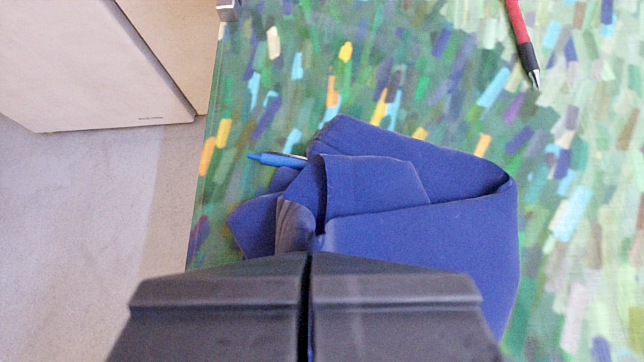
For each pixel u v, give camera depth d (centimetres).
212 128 28.2
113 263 98.0
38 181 111.1
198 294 5.0
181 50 80.1
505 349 20.2
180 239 99.0
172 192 105.1
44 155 114.9
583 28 28.7
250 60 30.7
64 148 115.3
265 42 31.4
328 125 26.0
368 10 31.7
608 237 22.1
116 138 114.9
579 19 29.1
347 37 30.7
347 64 29.5
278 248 17.7
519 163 24.6
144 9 69.4
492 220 20.8
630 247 21.8
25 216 106.6
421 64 28.8
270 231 21.8
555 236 22.5
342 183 21.3
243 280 5.3
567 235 22.4
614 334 20.0
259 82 29.6
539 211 23.2
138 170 109.3
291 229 15.9
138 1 67.6
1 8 65.9
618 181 23.5
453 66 28.4
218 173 26.6
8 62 79.4
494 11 30.3
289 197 22.2
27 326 93.4
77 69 82.1
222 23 32.8
